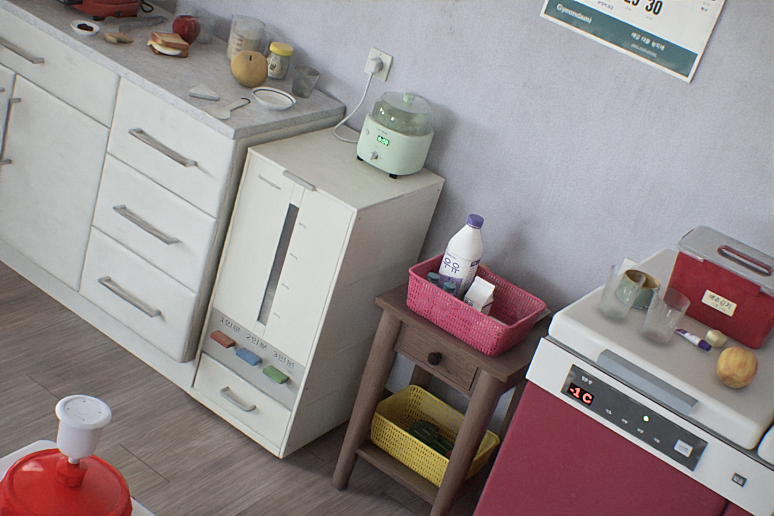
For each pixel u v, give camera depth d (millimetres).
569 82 3034
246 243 3177
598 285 3121
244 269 3203
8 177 3591
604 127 3009
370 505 3256
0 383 3271
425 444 3131
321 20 3415
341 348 3260
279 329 3182
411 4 3238
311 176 3041
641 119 2950
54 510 2097
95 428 2065
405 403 3378
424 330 2947
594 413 2409
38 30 3373
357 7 3337
